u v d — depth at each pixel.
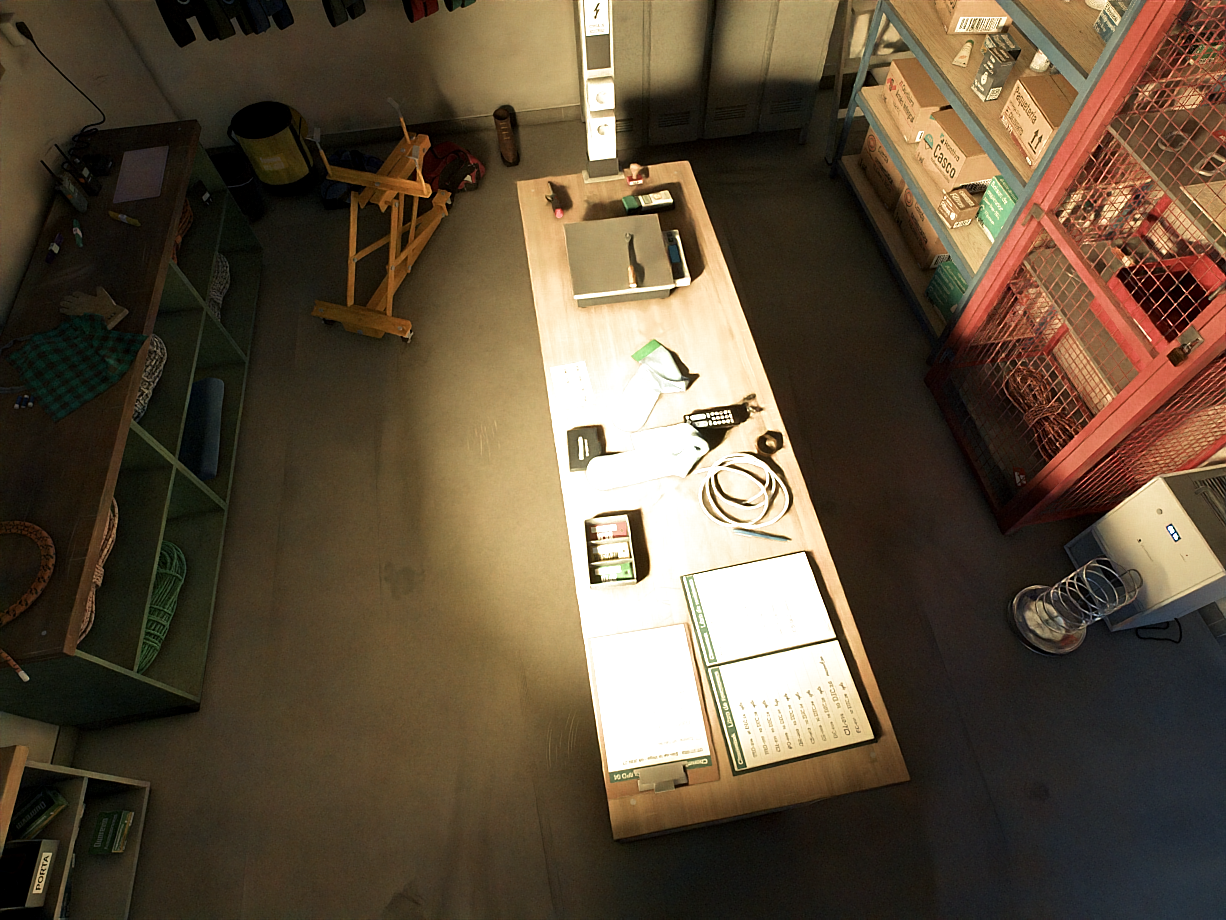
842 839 2.068
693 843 2.070
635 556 1.580
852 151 3.785
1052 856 2.034
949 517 2.617
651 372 1.843
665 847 2.066
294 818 2.127
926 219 3.036
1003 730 2.219
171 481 2.260
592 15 1.849
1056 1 2.172
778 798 1.315
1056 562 2.514
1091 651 2.344
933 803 2.113
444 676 2.343
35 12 2.629
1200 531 1.967
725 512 1.634
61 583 1.746
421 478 2.751
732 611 1.493
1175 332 2.111
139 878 2.052
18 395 2.062
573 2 3.414
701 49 3.251
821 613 1.487
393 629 2.432
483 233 3.494
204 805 2.151
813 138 3.852
